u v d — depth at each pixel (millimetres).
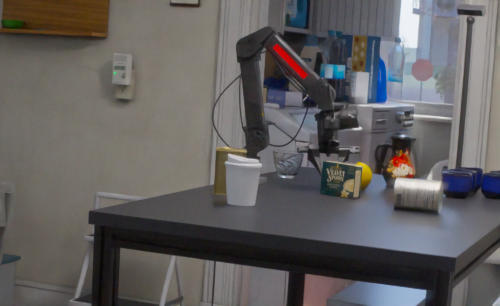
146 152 4310
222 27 4109
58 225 4494
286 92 4830
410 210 2768
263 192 2923
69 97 4400
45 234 4522
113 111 4338
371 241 2247
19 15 4419
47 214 4506
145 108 4287
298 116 4613
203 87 4189
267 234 2259
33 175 4506
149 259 4366
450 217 2691
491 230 2524
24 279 4588
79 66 4366
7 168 4547
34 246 4549
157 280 4365
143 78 4273
